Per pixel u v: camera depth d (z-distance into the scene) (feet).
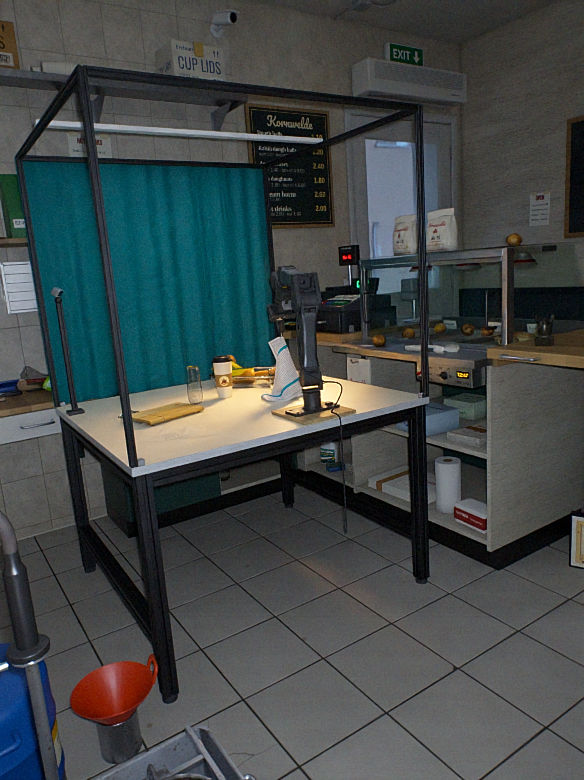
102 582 8.114
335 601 7.239
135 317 8.469
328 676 5.922
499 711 5.305
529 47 12.270
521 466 7.628
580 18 11.314
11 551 2.673
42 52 8.939
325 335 9.544
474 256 7.302
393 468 10.172
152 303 8.604
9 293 9.038
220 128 10.436
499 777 4.636
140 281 8.486
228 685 5.897
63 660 6.485
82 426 6.797
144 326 8.606
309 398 6.466
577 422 8.225
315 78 11.637
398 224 9.103
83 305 8.100
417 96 12.455
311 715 5.421
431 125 13.505
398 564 8.014
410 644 6.323
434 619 6.732
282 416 6.500
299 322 6.348
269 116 11.118
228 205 9.073
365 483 9.823
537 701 5.391
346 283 12.695
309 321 6.297
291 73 11.328
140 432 6.337
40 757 4.151
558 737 4.975
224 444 5.659
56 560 8.871
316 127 11.723
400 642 6.368
